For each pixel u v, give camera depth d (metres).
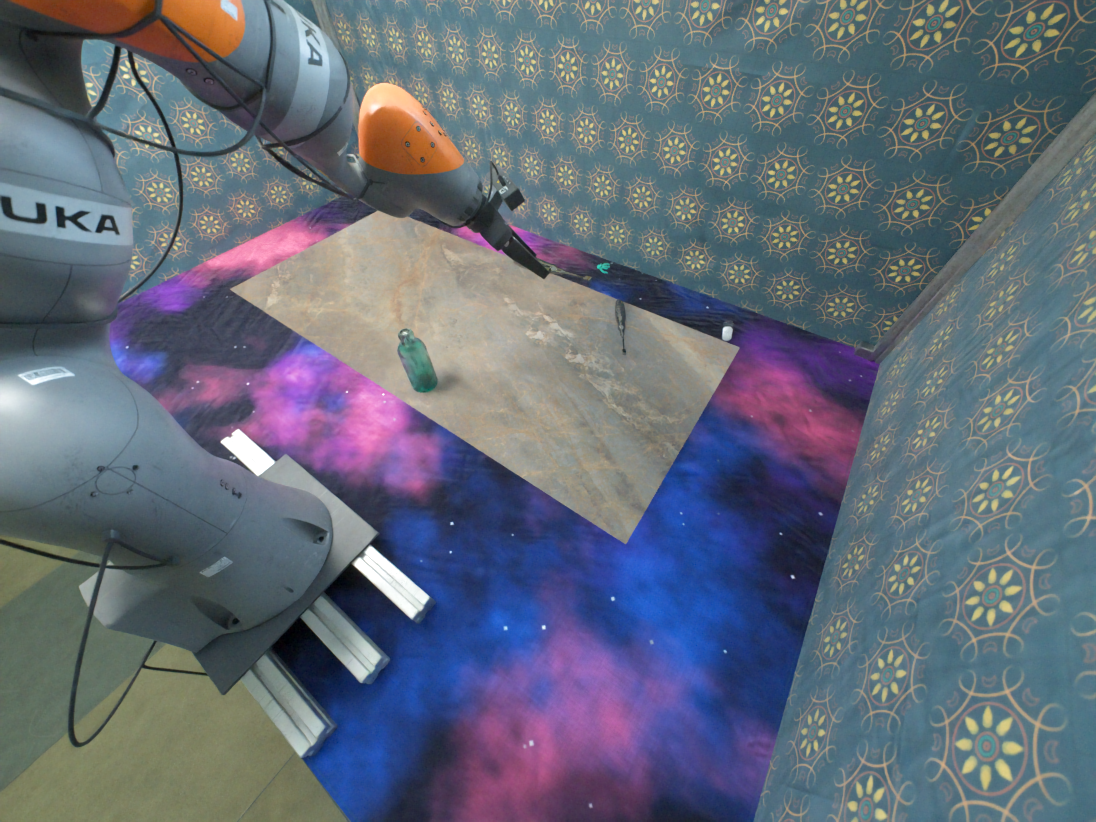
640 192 1.070
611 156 1.052
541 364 1.002
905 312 0.890
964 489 0.455
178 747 1.157
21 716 1.210
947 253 0.791
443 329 1.091
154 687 1.247
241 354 1.050
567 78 0.987
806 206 0.875
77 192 0.319
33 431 0.330
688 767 0.538
